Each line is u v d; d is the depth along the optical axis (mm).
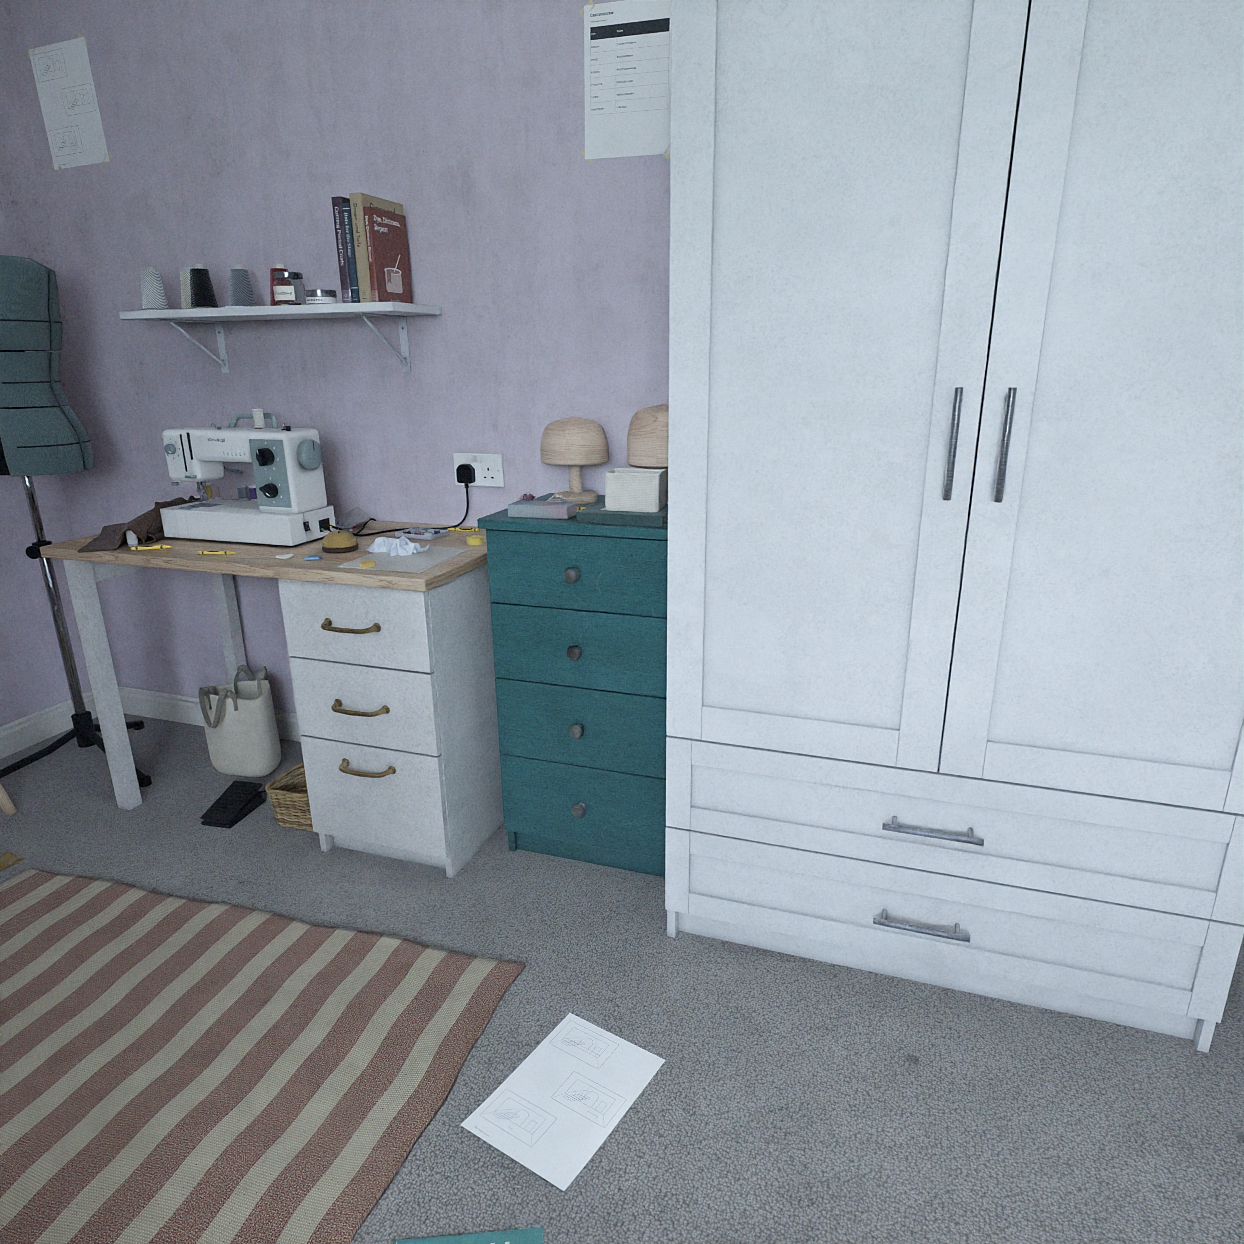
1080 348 1227
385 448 2328
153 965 1724
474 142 1998
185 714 2883
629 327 2008
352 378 2296
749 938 1768
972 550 1351
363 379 2286
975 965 1567
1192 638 1292
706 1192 1251
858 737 1509
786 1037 1534
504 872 2036
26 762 2500
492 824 2189
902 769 1501
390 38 1990
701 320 1383
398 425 2293
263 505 2051
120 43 2225
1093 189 1166
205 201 2282
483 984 1655
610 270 1983
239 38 2113
